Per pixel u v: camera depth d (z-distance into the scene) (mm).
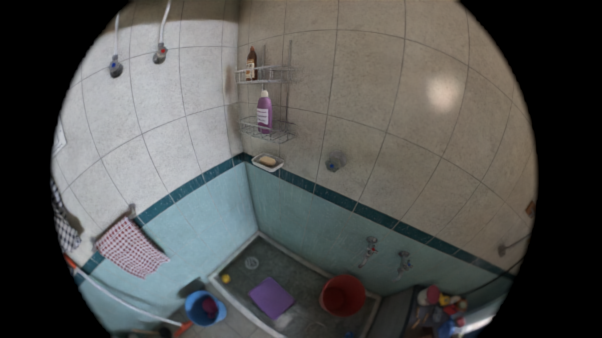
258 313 760
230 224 967
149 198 412
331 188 590
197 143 553
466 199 251
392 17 151
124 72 145
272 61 429
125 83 171
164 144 415
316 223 769
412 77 232
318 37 301
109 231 205
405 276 564
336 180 556
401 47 200
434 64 169
